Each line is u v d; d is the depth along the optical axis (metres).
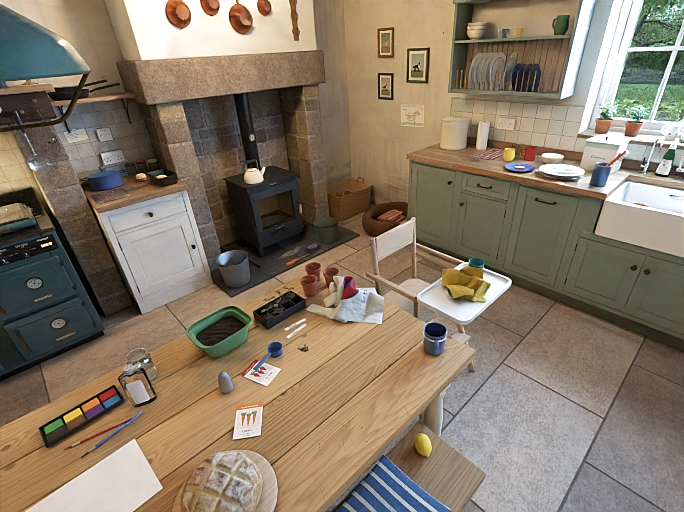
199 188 2.961
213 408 1.167
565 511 1.527
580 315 2.585
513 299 2.779
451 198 2.998
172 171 2.837
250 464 0.909
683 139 2.308
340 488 0.943
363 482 1.204
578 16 2.238
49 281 2.225
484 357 2.287
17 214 2.190
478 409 1.967
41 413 1.181
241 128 3.169
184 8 2.401
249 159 3.299
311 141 3.569
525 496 1.584
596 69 2.476
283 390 1.215
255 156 3.302
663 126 2.383
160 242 2.738
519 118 2.933
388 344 1.379
